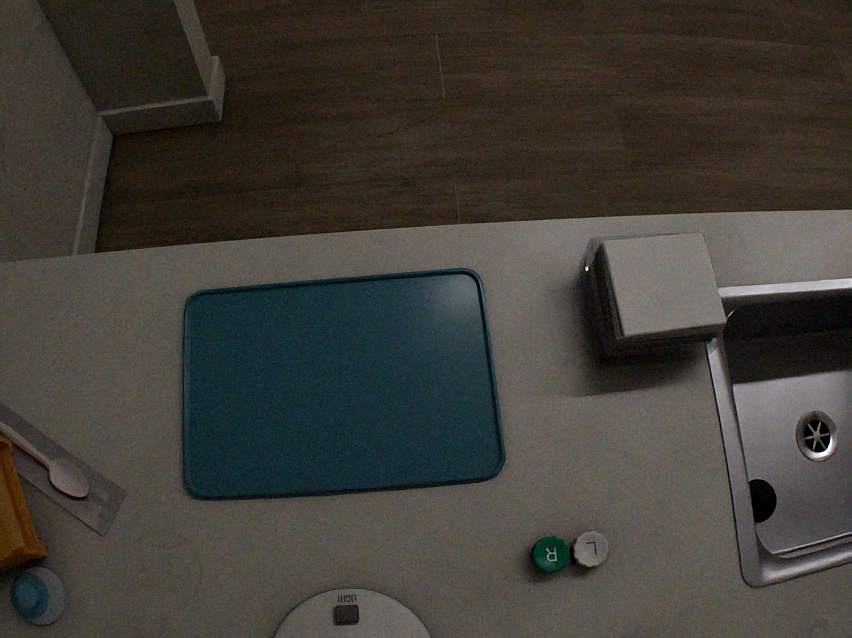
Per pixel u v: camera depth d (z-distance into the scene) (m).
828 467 0.756
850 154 1.713
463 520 0.620
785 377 0.803
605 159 1.676
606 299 0.656
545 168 1.662
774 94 1.784
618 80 1.778
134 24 1.368
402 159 1.667
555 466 0.640
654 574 0.598
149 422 0.651
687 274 0.638
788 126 1.741
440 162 1.665
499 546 0.611
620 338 0.628
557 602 0.590
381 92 1.747
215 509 0.620
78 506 0.615
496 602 0.591
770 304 0.709
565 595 0.593
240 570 0.598
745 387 0.798
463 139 1.692
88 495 0.620
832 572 0.591
